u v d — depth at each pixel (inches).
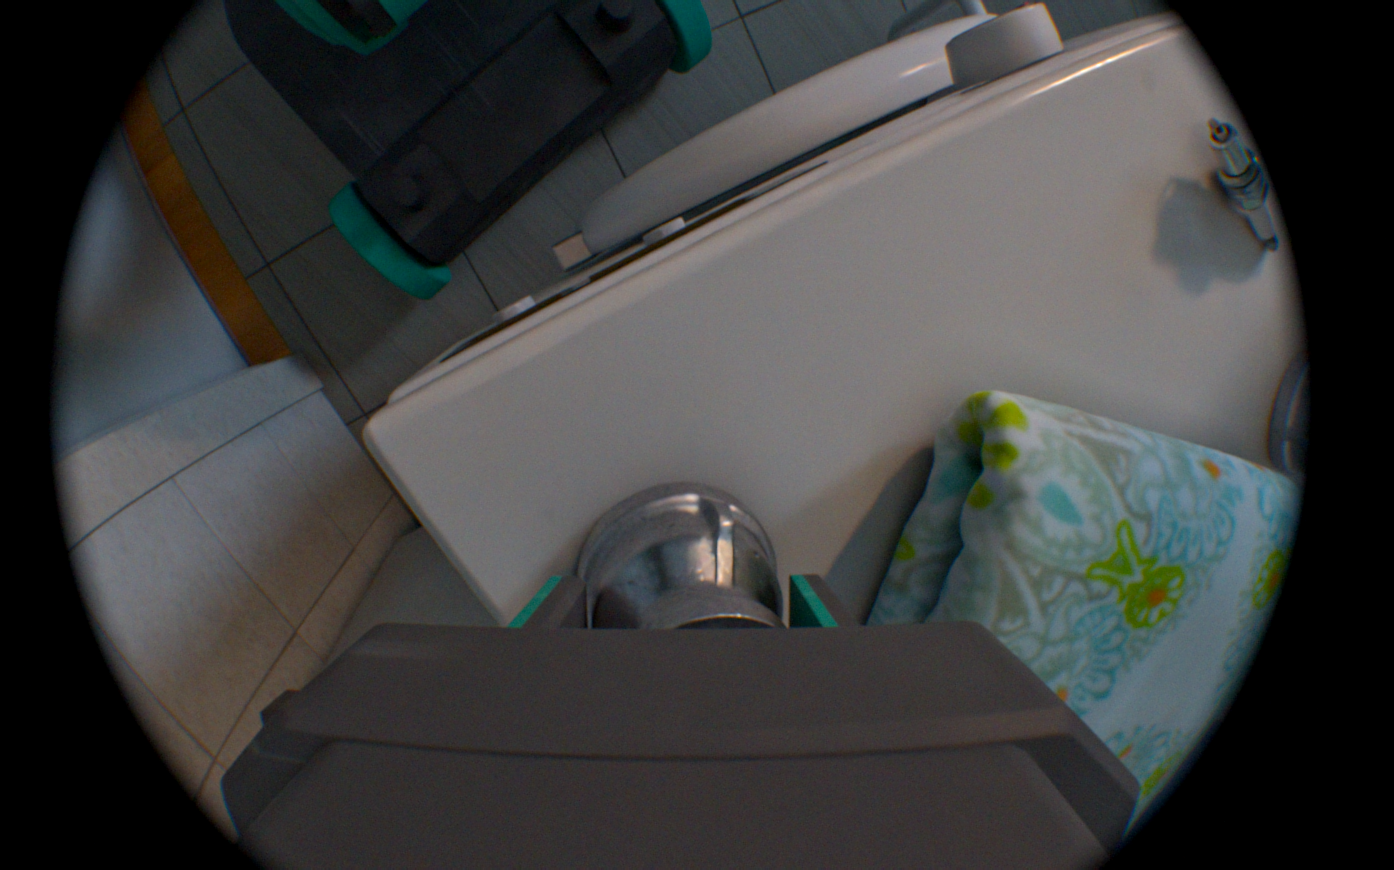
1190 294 6.74
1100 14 38.47
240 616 21.32
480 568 6.00
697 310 5.65
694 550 5.15
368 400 37.22
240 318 34.22
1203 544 5.66
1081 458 5.30
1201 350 7.04
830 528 6.64
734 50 35.25
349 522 32.37
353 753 2.09
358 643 2.84
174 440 21.88
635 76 28.30
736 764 2.10
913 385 6.32
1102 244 6.28
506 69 26.84
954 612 5.49
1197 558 5.68
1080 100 5.74
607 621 5.13
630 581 5.10
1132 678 6.14
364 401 37.19
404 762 2.07
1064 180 5.97
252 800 2.22
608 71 27.20
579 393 5.67
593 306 5.53
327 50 25.69
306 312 34.96
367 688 2.42
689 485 6.04
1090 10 38.26
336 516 31.43
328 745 2.14
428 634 2.97
